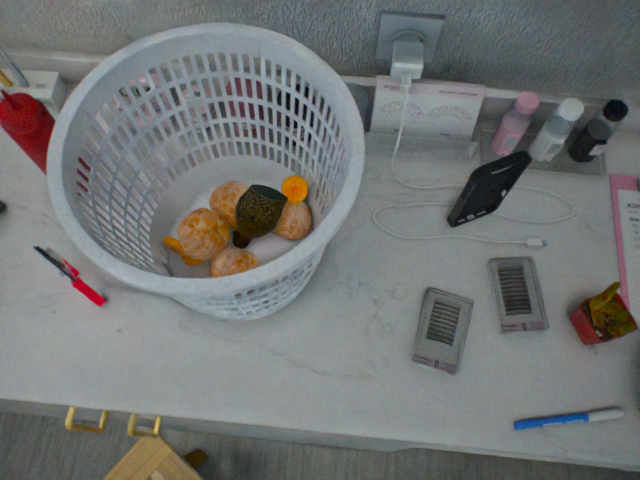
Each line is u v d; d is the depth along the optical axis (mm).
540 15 676
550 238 780
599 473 1491
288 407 686
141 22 755
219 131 843
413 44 706
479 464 1496
